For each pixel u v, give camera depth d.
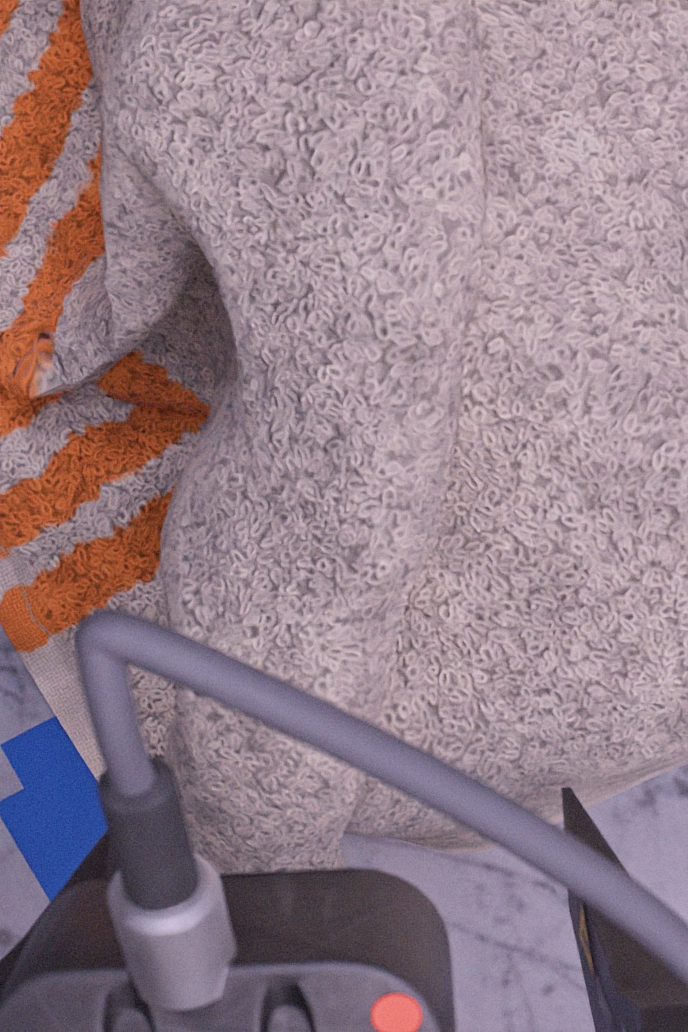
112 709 0.173
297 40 0.310
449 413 0.317
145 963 0.192
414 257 0.308
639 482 0.325
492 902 0.449
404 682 0.349
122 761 0.177
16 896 0.454
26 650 0.445
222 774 0.343
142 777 0.180
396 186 0.307
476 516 0.337
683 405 0.323
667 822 0.446
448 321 0.312
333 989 0.196
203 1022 0.197
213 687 0.171
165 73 0.315
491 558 0.338
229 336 0.396
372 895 0.211
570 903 0.341
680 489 0.324
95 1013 0.198
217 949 0.193
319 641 0.326
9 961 0.318
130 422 0.440
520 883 0.448
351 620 0.325
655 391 0.323
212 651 0.171
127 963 0.196
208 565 0.335
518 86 0.328
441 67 0.307
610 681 0.340
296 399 0.318
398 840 0.449
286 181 0.310
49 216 0.428
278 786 0.339
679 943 0.177
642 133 0.332
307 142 0.309
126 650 0.170
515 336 0.323
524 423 0.327
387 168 0.307
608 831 0.446
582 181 0.328
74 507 0.442
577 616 0.336
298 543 0.325
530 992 0.450
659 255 0.328
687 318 0.327
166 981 0.193
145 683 0.444
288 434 0.321
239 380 0.331
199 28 0.314
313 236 0.311
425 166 0.307
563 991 0.450
